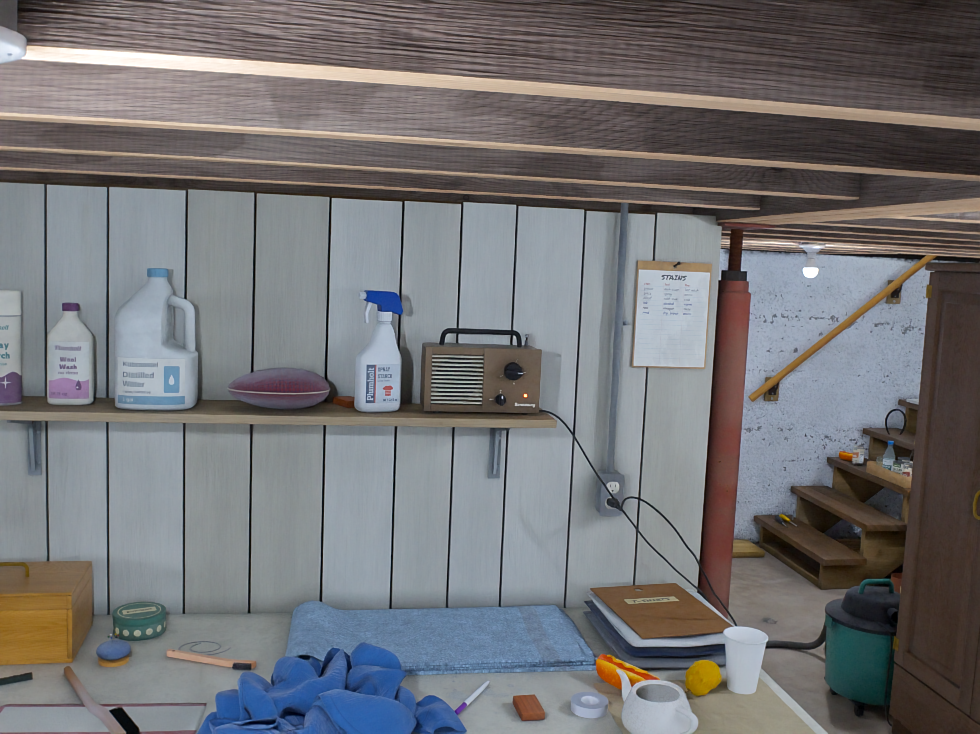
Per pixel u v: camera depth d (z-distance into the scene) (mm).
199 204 2111
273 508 2212
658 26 760
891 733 3546
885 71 797
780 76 782
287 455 2204
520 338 2157
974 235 3057
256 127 1101
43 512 2126
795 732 1753
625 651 2027
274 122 1104
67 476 2127
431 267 2212
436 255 2211
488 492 2295
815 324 5916
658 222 2292
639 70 762
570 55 751
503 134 1150
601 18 752
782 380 5926
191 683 1848
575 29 749
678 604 2201
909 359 6061
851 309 5957
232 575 2213
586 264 2273
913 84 802
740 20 771
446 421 2042
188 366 1992
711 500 2393
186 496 2176
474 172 1554
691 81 770
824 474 6047
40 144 1440
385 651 1773
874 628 3600
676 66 766
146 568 2178
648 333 2312
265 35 710
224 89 1091
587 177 1586
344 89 1113
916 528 3402
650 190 2022
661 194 2027
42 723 1656
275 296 2160
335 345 2195
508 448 2291
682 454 2367
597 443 2327
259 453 2193
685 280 2313
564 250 2261
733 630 1960
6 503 2111
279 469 2205
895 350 6037
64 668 1848
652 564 2386
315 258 2166
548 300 2267
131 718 1664
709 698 1882
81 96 1066
